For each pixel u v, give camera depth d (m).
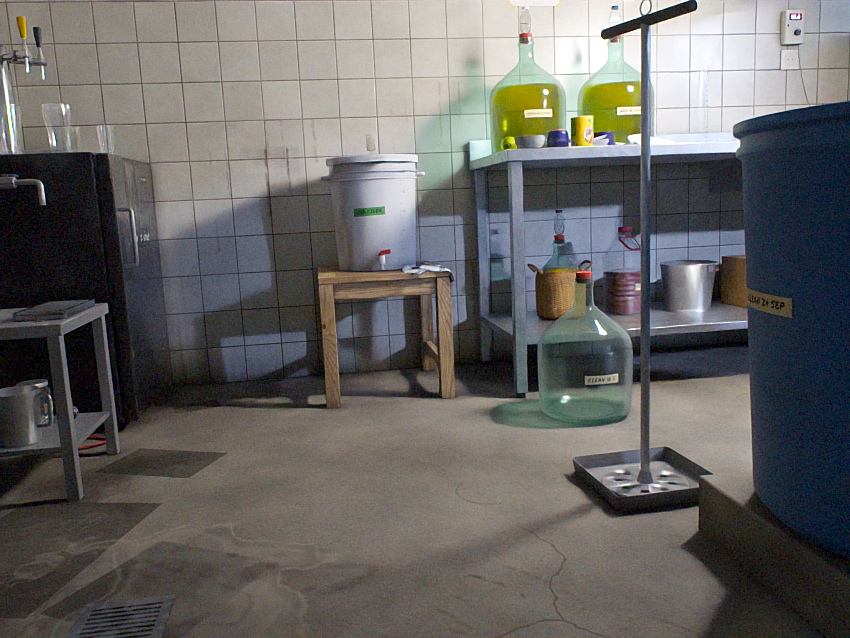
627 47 3.042
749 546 1.312
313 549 1.493
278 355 3.018
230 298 2.954
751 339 1.257
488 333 3.070
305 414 2.481
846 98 3.221
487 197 3.049
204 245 2.908
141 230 2.583
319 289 2.475
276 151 2.896
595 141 2.579
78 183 2.238
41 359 2.299
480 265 3.021
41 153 2.213
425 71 2.935
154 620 1.252
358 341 3.059
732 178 2.953
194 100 2.822
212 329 2.962
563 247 3.130
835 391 1.062
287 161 2.907
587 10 2.995
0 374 2.287
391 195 2.604
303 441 2.192
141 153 2.822
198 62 2.804
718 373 2.777
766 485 1.239
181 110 2.821
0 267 2.241
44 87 2.737
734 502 1.353
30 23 2.698
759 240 1.175
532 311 3.087
